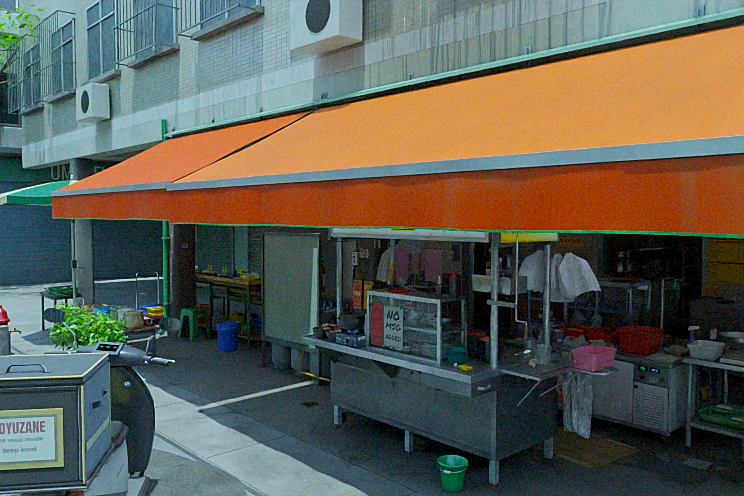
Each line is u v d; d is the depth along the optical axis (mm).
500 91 4399
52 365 2505
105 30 11264
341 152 4335
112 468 2992
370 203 3620
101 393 2617
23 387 2323
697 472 4591
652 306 9721
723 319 7072
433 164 3252
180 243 9582
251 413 5931
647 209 2460
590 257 8788
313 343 5189
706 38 3707
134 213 6325
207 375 7343
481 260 15014
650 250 10649
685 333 10129
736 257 7424
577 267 4687
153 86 9892
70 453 2359
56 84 12355
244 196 4627
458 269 10540
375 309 4790
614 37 4231
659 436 5346
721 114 2500
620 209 2533
